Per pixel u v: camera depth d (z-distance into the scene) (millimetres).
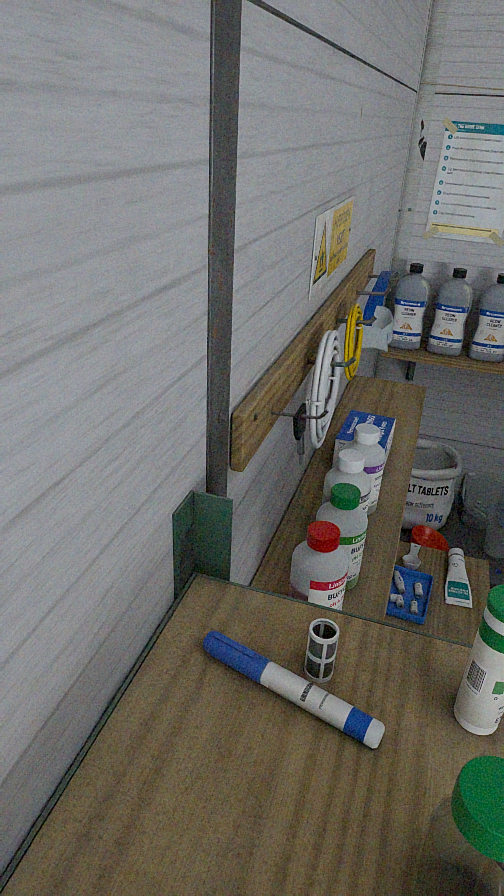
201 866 312
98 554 346
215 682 412
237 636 449
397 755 371
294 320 713
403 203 1729
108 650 385
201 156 376
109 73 267
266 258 554
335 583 633
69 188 256
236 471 595
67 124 246
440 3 1497
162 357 378
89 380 301
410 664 434
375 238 1318
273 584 747
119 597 385
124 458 354
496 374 1866
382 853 321
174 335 389
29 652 296
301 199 635
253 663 408
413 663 435
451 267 1767
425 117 1616
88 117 259
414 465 2033
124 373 334
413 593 1363
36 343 254
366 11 768
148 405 372
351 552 710
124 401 341
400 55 1143
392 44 1024
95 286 289
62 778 357
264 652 437
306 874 311
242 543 677
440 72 1562
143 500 392
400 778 358
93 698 377
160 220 340
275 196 543
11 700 288
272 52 464
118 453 346
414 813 340
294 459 888
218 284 439
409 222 1746
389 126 1186
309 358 764
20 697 296
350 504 691
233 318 496
